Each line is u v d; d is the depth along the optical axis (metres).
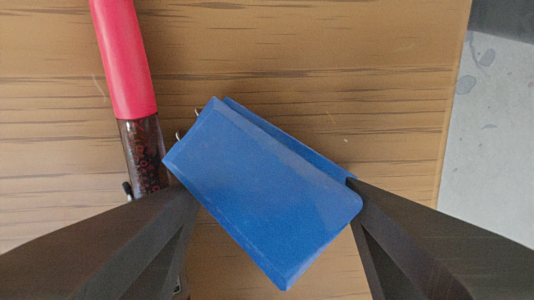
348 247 0.165
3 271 0.078
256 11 0.133
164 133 0.141
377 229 0.115
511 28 0.866
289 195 0.120
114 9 0.118
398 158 0.156
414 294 0.114
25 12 0.126
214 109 0.122
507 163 1.214
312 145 0.150
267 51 0.137
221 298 0.165
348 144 0.151
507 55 1.111
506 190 1.242
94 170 0.142
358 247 0.134
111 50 0.121
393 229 0.103
